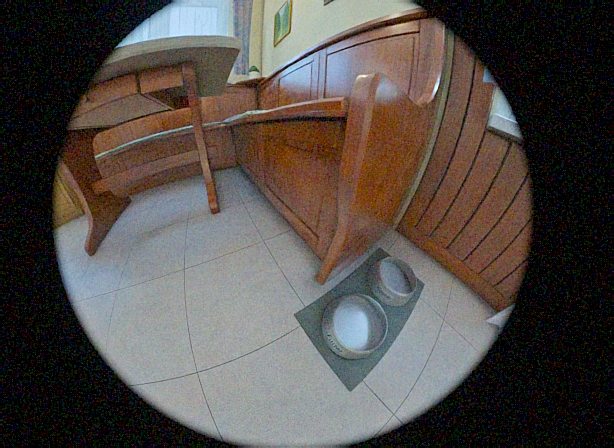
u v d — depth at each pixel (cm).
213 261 42.1
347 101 13.5
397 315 26.7
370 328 25.0
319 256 45.1
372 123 12.1
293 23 54.9
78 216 46.6
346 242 26.4
